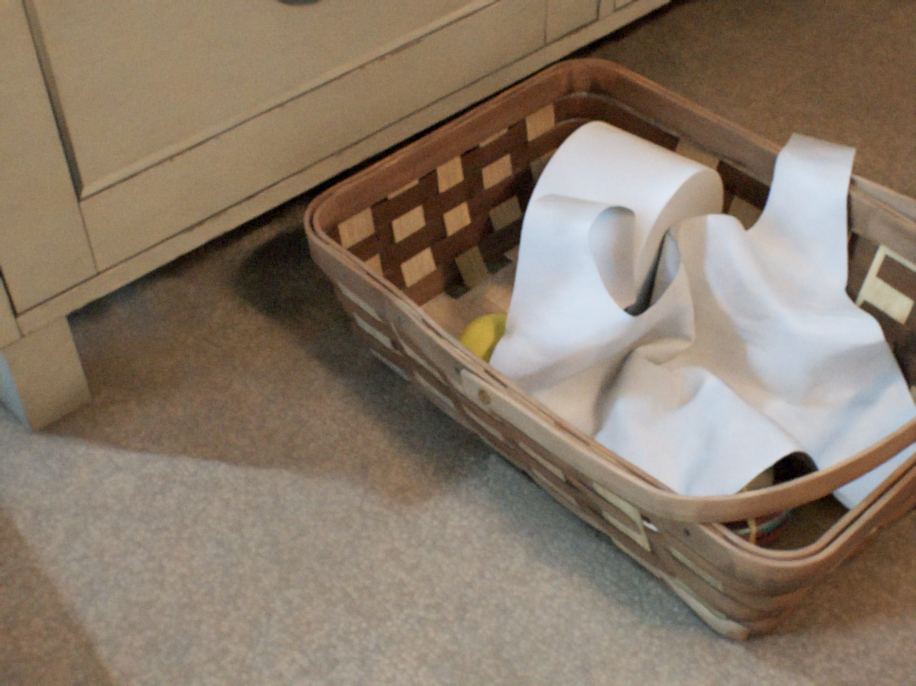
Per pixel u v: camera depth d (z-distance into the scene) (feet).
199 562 2.892
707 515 2.381
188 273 3.573
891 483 2.474
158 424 3.183
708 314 3.172
